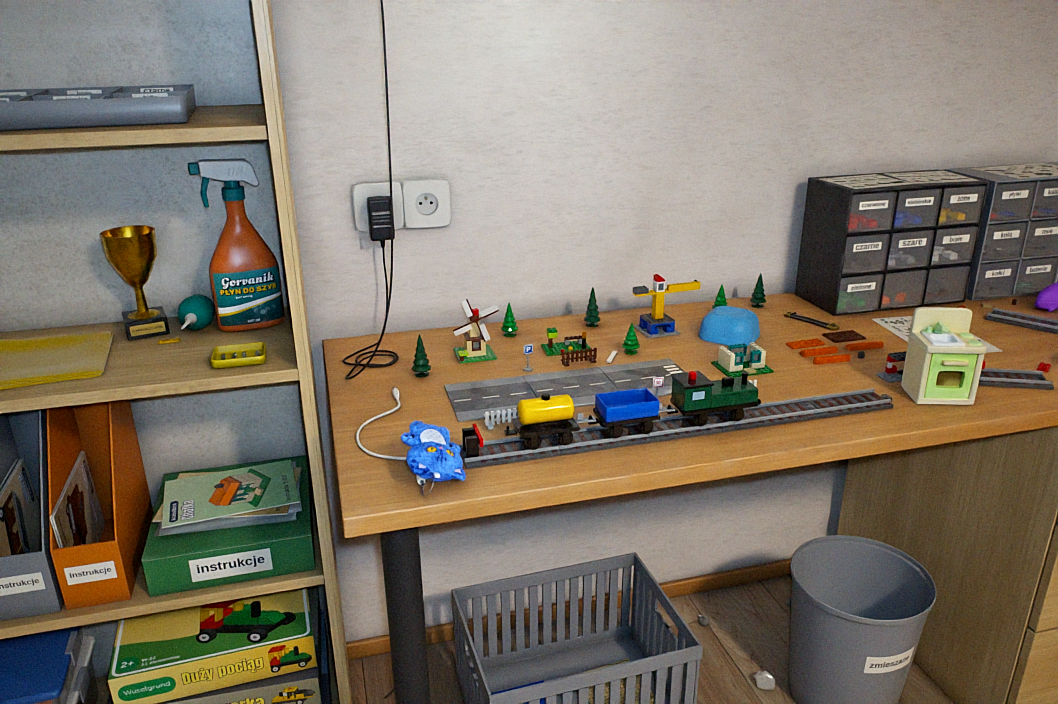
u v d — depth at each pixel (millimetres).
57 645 1424
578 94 1486
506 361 1403
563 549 1851
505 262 1566
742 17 1514
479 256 1548
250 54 1297
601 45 1465
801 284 1694
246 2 1270
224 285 1306
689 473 1082
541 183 1528
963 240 1614
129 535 1321
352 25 1346
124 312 1342
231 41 1284
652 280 1663
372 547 1717
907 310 1627
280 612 1480
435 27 1381
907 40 1619
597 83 1488
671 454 1106
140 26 1244
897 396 1267
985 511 1533
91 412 1410
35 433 1398
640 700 1514
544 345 1456
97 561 1249
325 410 1578
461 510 1009
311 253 1463
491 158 1486
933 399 1237
